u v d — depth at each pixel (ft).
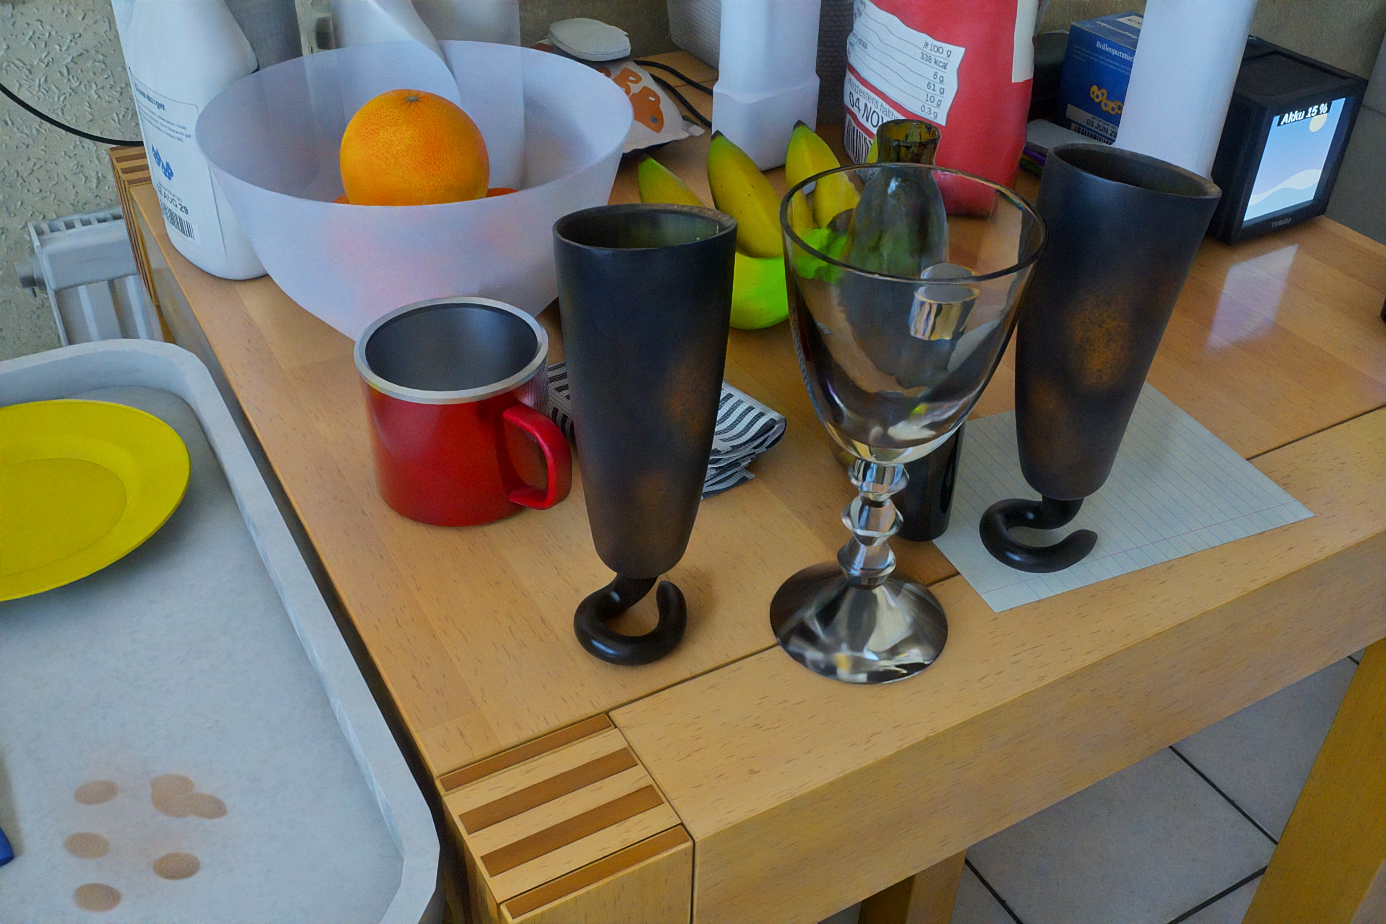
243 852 1.608
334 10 2.629
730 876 1.604
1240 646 1.981
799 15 2.829
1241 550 1.973
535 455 1.970
